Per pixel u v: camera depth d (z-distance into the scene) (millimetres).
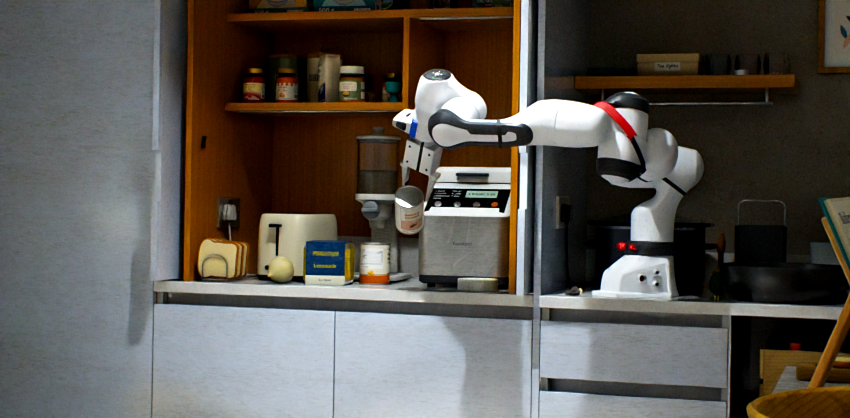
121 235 3952
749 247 3776
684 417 3487
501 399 3625
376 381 3726
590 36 4168
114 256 3958
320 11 4140
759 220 4022
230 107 4117
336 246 3848
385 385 3719
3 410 4063
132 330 3941
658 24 4108
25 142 4044
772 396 963
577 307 3547
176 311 3900
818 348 3832
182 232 3983
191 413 3886
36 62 4034
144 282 3930
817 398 996
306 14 4047
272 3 4194
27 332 4040
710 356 3469
